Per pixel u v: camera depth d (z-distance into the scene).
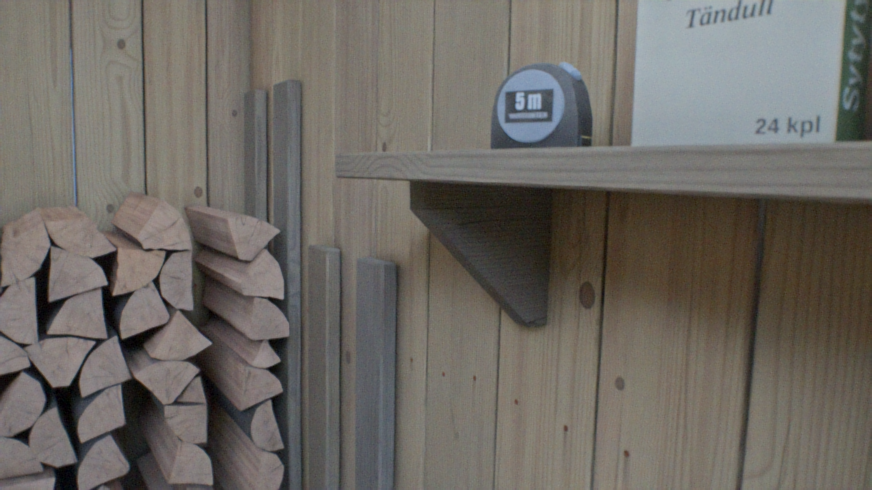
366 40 0.877
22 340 0.839
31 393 0.847
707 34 0.325
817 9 0.282
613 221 0.532
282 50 1.141
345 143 0.944
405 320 0.822
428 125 0.758
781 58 0.296
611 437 0.543
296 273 1.095
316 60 1.019
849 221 0.379
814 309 0.398
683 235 0.476
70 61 1.110
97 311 0.896
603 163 0.304
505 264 0.562
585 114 0.439
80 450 0.923
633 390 0.521
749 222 0.432
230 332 1.172
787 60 0.294
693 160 0.264
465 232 0.532
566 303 0.581
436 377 0.767
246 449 1.116
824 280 0.393
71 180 1.129
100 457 0.903
